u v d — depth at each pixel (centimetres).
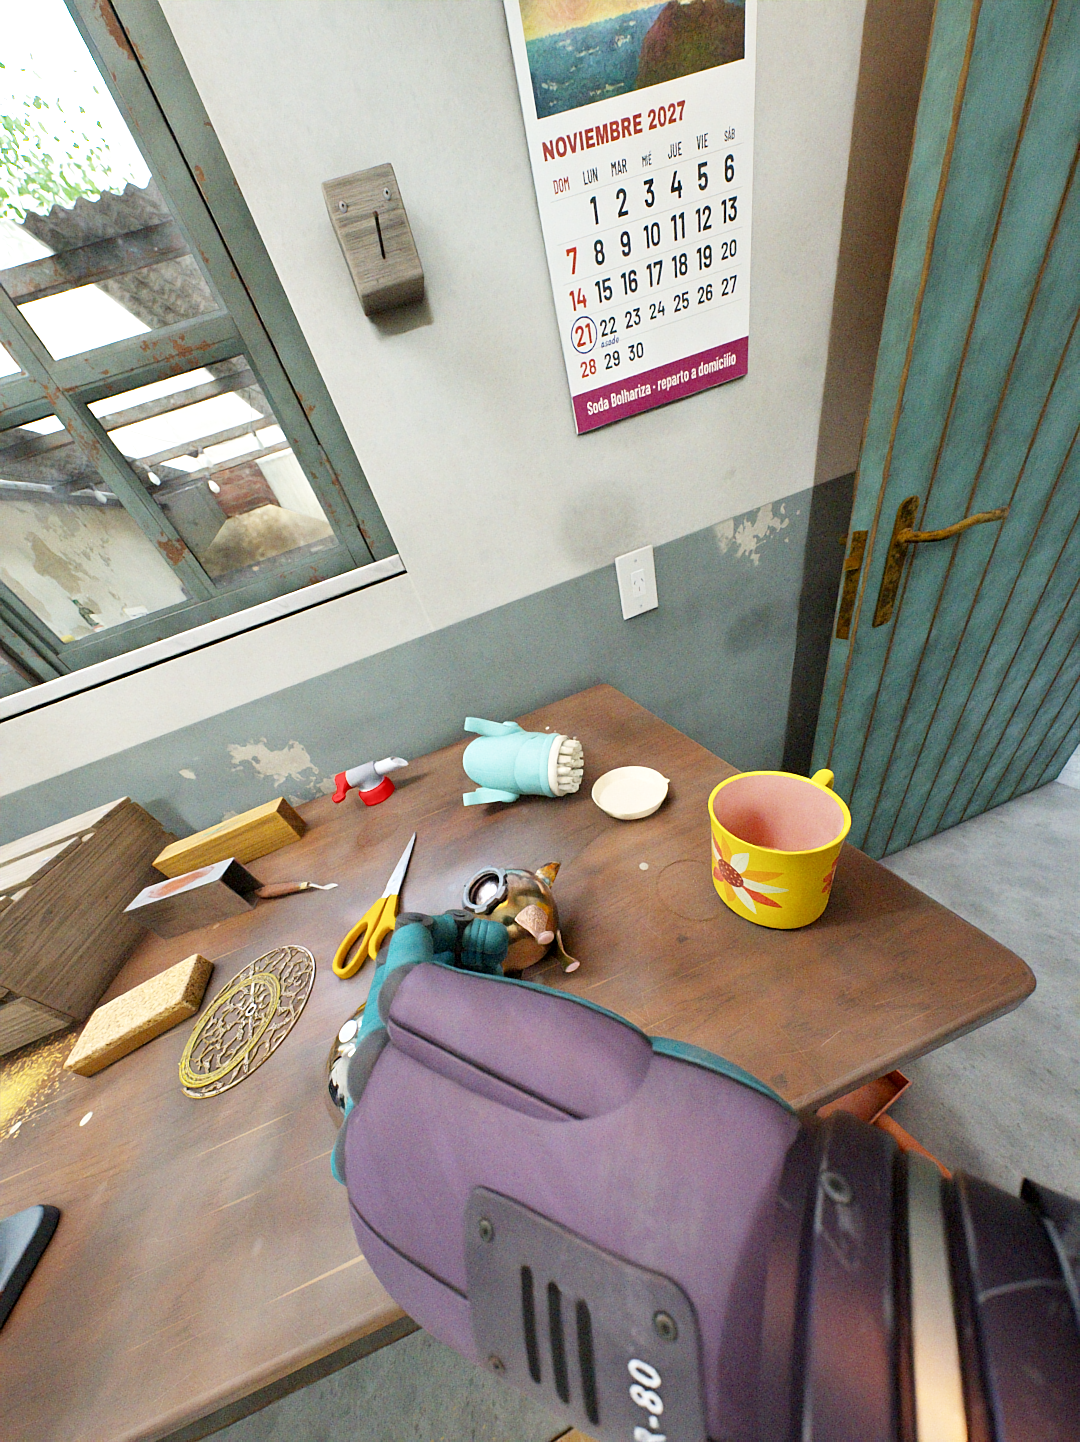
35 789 60.2
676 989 27.8
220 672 59.1
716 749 95.1
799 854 23.4
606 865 39.0
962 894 100.1
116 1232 26.0
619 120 42.2
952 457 55.8
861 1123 6.3
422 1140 7.5
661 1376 5.2
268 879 55.4
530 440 54.9
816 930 28.2
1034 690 90.6
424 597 61.3
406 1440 61.0
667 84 41.9
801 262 52.9
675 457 60.8
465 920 14.1
